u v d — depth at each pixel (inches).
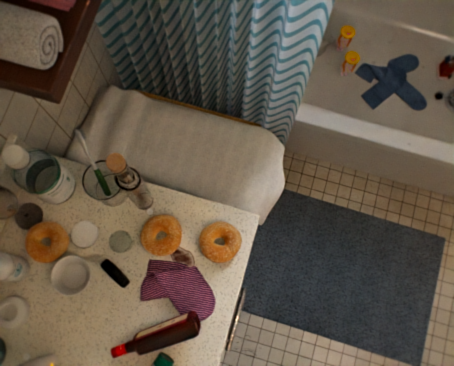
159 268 37.44
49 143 43.56
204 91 51.53
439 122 71.17
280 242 71.17
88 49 46.16
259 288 69.50
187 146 49.46
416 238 71.69
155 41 46.82
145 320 36.61
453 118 71.35
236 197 47.99
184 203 38.86
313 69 72.95
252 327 68.39
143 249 37.90
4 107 34.62
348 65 69.79
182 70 50.20
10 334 36.18
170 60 49.43
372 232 71.78
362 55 73.66
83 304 36.81
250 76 45.32
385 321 68.71
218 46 41.34
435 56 73.79
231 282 37.41
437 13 71.63
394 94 72.19
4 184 36.24
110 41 48.00
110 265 35.66
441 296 69.92
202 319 36.62
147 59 47.56
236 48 41.18
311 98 71.75
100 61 49.98
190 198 38.97
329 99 71.78
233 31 40.15
